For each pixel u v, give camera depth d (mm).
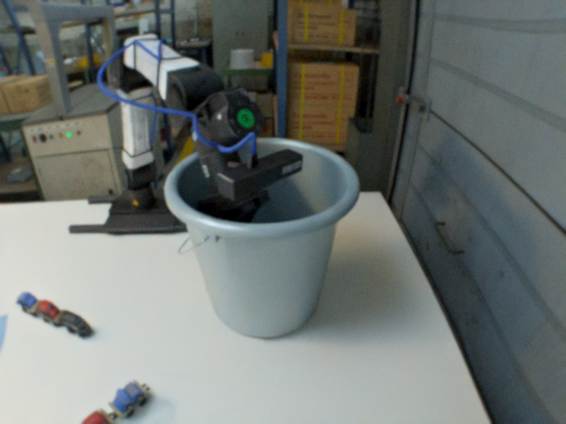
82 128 1572
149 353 535
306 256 462
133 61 535
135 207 831
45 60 1332
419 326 593
